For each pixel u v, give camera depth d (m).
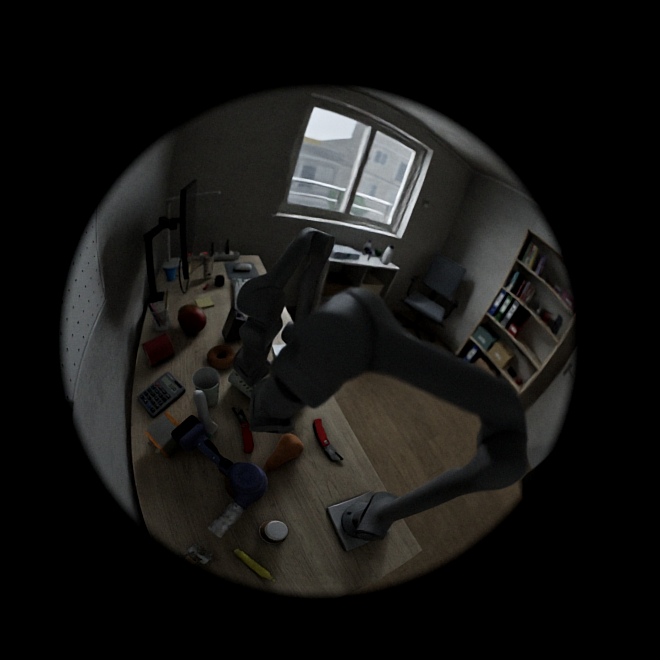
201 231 1.412
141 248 0.762
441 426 1.679
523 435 0.154
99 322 0.396
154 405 0.536
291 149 1.231
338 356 0.175
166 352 0.655
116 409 0.441
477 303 2.266
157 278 1.029
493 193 1.677
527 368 1.717
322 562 0.355
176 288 1.003
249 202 1.421
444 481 0.228
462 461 1.431
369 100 0.999
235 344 0.834
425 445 1.506
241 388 0.653
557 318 1.264
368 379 1.906
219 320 0.910
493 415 0.149
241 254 1.691
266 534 0.332
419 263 2.614
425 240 2.375
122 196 0.405
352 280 2.076
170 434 0.450
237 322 0.789
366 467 0.593
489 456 0.158
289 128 1.093
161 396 0.564
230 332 0.795
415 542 0.414
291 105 0.936
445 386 0.160
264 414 0.324
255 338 0.413
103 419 0.344
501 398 0.142
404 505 0.292
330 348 0.174
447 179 1.821
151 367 0.642
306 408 0.706
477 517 1.018
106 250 0.398
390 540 0.421
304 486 0.515
